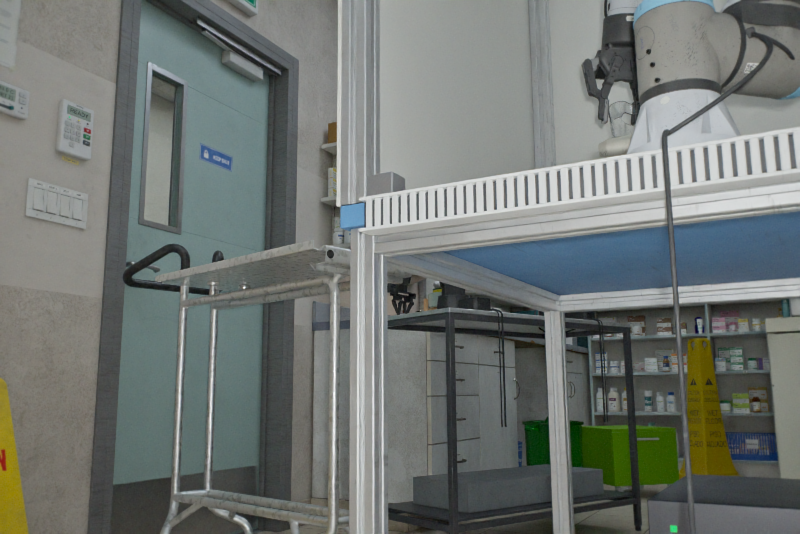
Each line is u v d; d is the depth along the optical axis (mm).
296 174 3401
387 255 967
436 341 3188
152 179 4682
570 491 1587
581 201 781
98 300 2372
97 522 2281
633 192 755
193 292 2543
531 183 813
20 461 2086
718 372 4993
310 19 3646
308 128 3545
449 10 1361
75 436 2252
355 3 1025
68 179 2311
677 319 678
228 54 3144
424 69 1243
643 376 5495
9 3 2180
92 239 2372
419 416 3101
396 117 1139
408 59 1194
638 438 3986
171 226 2810
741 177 706
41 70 2258
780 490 1115
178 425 2250
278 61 3352
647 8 845
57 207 2258
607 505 2929
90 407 2309
